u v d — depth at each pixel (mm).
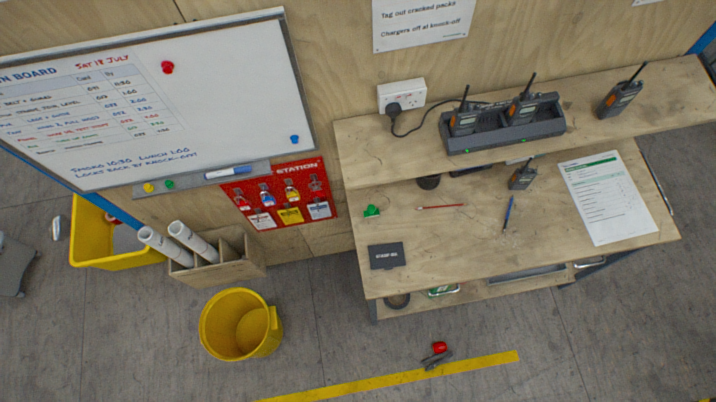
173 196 1418
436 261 1385
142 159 1162
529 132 1095
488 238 1404
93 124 995
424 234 1420
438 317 2212
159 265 2387
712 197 2371
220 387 2142
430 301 2029
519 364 2112
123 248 2389
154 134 1071
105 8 745
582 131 1128
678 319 2151
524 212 1430
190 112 1019
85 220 2282
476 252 1389
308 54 935
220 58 880
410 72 1054
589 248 1376
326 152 1335
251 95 1003
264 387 2132
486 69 1098
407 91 1058
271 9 803
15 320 2316
